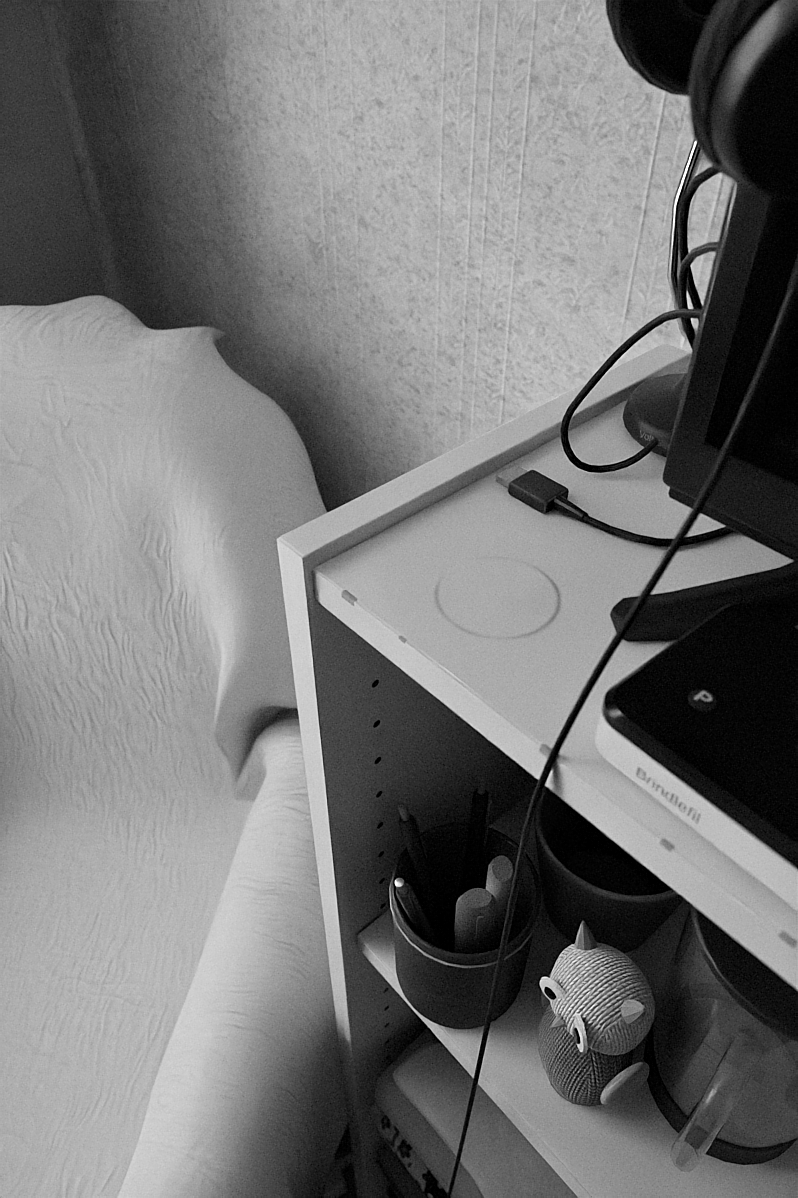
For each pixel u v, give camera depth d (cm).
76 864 96.2
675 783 27.2
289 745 87.6
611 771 29.7
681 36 28.6
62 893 93.7
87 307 79.1
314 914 75.0
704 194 50.3
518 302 64.4
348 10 64.1
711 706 28.1
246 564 78.1
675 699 28.5
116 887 94.2
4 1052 82.0
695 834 27.9
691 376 31.7
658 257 54.2
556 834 60.9
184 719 93.8
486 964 49.1
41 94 102.4
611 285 57.7
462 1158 68.5
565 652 33.9
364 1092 78.6
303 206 78.3
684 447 33.3
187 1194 58.8
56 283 114.1
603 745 29.3
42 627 89.2
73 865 96.1
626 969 45.3
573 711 29.1
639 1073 46.4
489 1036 55.0
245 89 77.1
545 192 58.3
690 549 38.6
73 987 86.4
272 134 77.1
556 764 30.2
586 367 62.3
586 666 33.4
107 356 74.9
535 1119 51.6
